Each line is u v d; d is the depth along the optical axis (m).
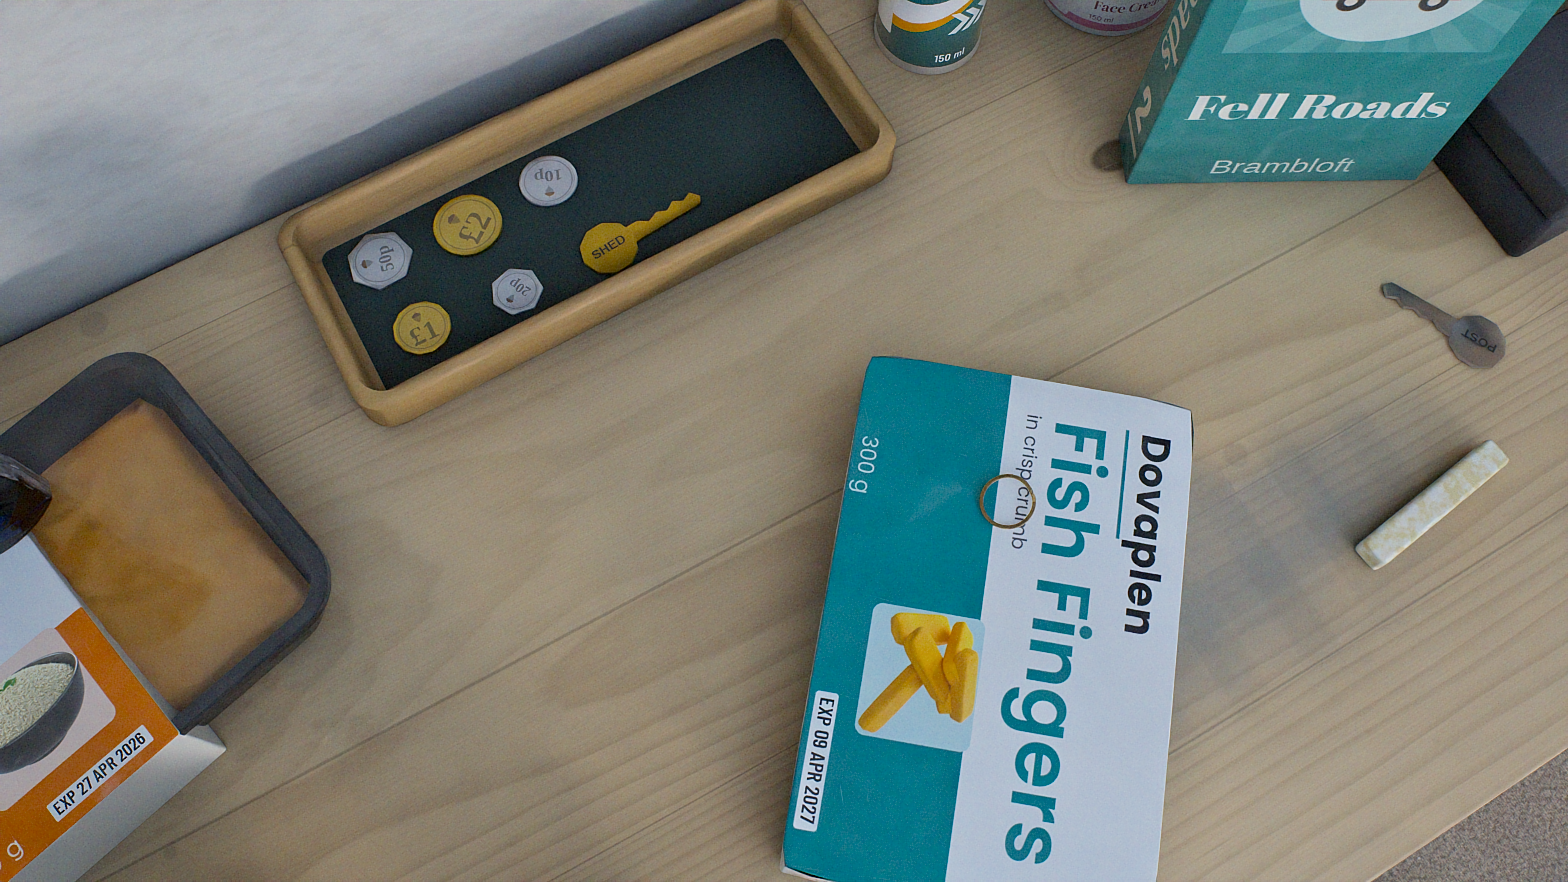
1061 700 0.445
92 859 0.450
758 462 0.511
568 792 0.467
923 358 0.527
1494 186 0.535
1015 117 0.566
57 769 0.426
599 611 0.490
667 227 0.538
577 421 0.516
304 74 0.491
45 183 0.469
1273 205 0.554
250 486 0.462
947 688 0.446
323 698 0.477
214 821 0.462
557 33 0.545
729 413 0.518
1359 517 0.506
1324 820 0.467
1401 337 0.533
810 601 0.492
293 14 0.463
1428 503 0.495
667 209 0.541
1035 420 0.480
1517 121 0.513
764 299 0.535
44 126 0.446
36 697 0.434
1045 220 0.549
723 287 0.537
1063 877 0.426
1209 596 0.495
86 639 0.441
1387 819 0.467
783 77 0.564
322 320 0.501
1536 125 0.512
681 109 0.558
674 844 0.462
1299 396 0.524
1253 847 0.464
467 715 0.476
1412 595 0.496
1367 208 0.554
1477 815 1.264
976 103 0.569
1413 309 0.537
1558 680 0.485
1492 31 0.461
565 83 0.577
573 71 0.573
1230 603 0.494
